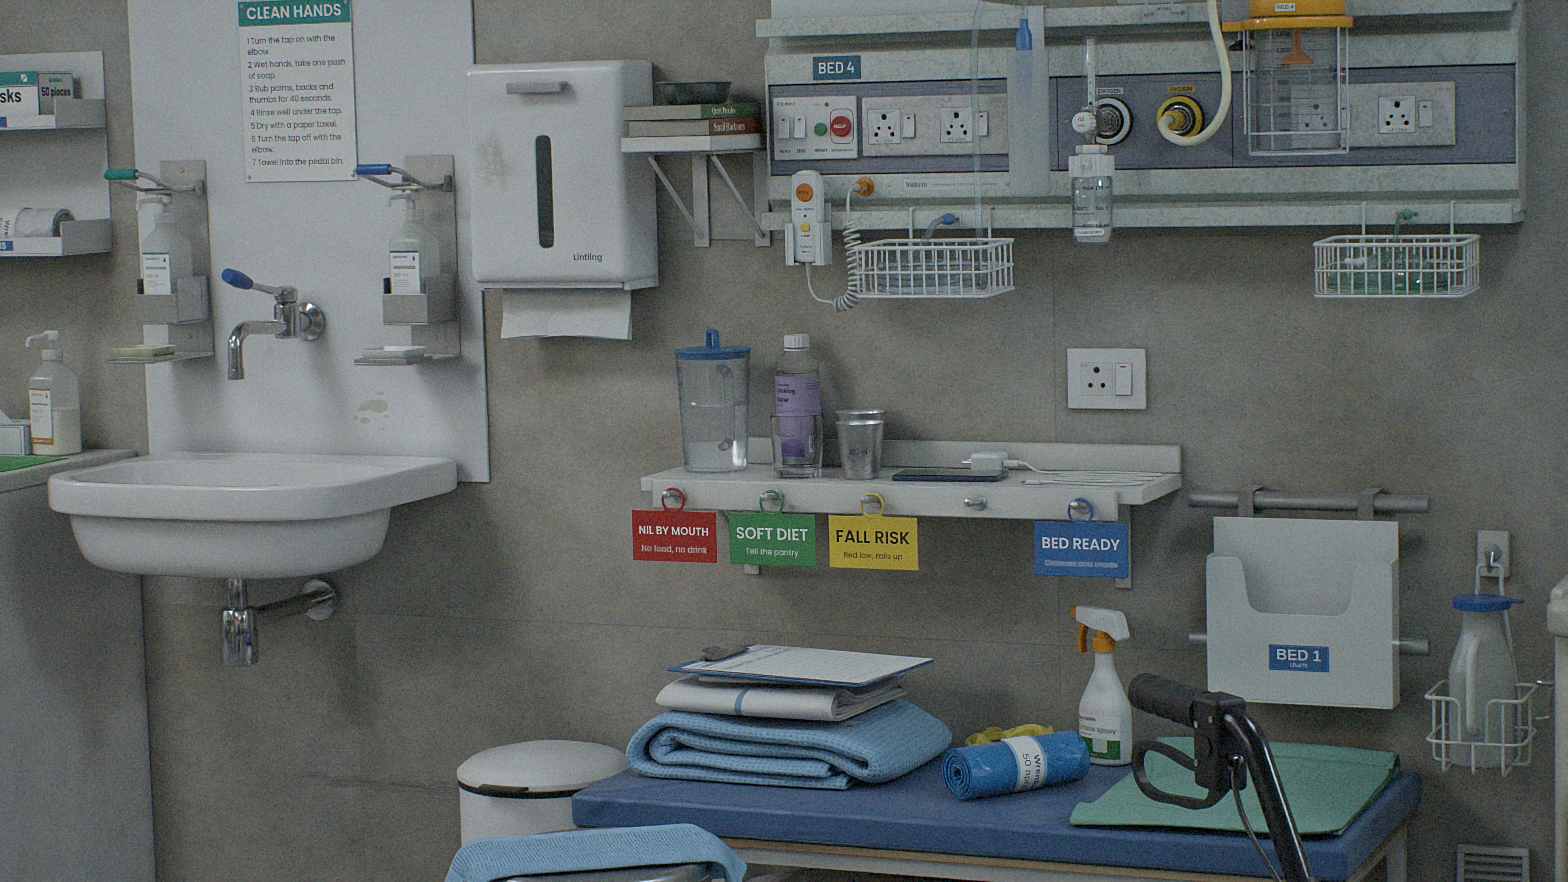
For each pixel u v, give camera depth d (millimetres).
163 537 4682
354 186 4953
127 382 5173
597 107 4645
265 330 4881
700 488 4543
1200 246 4426
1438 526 4337
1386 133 4244
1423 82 4211
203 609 5163
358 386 4991
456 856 3964
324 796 5111
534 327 4783
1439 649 4356
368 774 5072
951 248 4317
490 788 4609
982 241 4442
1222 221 4307
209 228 5069
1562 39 4197
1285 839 2442
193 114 5057
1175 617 4502
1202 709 2530
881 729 4419
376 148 4930
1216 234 4415
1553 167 4220
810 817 4214
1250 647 4349
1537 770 4320
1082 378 4508
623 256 4660
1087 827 4071
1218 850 3992
